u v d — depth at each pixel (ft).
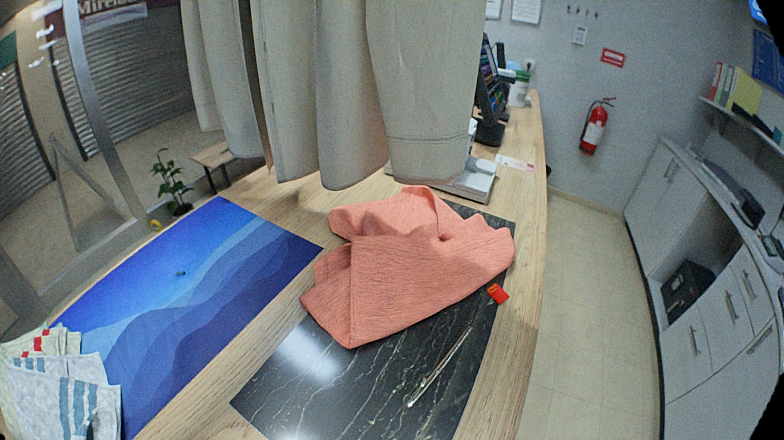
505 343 0.997
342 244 1.476
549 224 6.320
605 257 5.300
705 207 2.860
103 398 0.607
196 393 0.778
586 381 3.127
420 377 0.894
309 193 1.874
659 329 3.253
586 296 4.464
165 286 1.163
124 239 5.145
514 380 0.864
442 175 1.080
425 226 1.418
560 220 6.460
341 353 0.970
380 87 0.943
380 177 2.060
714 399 1.191
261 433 0.705
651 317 3.787
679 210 3.587
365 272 1.156
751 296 1.223
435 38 0.756
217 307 1.103
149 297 1.094
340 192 1.887
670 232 3.772
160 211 5.951
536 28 5.300
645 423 2.259
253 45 1.198
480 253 1.314
